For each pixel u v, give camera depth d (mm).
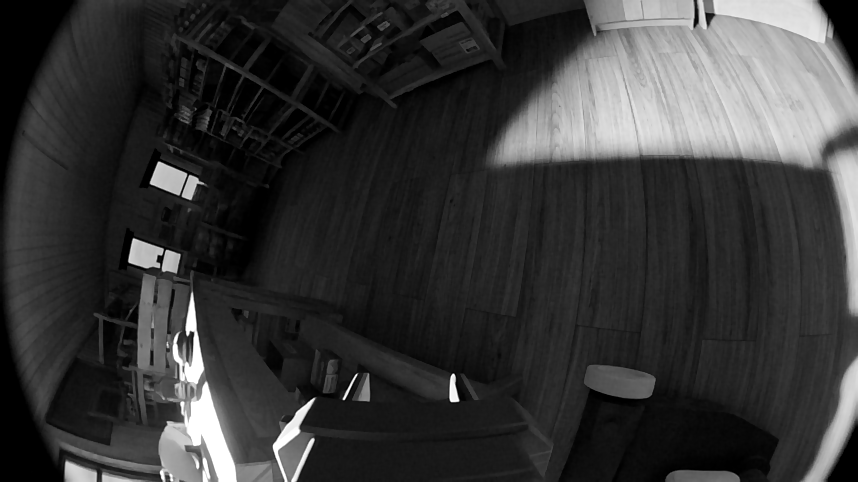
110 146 1252
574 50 1018
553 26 1138
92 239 1164
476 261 1037
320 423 80
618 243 744
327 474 57
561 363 747
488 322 935
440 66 1422
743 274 462
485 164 1144
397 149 1577
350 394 124
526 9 1190
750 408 322
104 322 951
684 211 627
